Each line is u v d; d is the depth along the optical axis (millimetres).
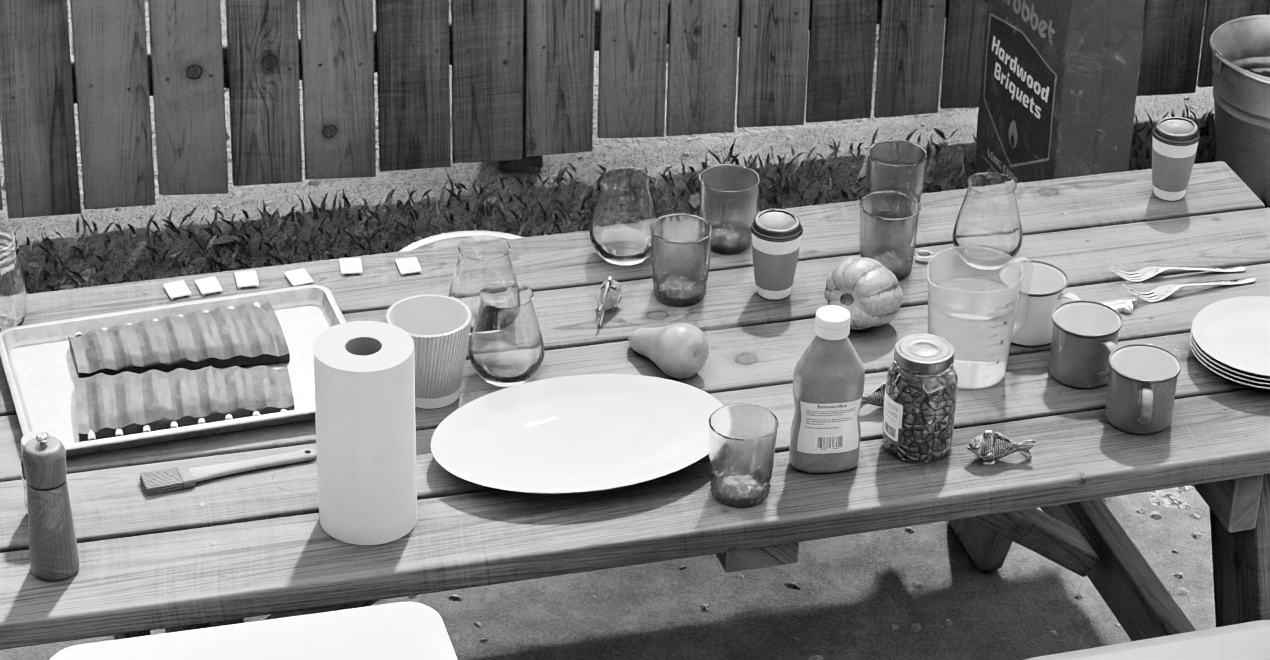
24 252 5516
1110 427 3666
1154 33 6013
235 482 3514
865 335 3842
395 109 5638
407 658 3179
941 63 5915
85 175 5531
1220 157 5815
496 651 4502
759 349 3806
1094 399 3721
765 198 5754
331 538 3421
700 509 3492
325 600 3361
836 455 3548
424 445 3594
